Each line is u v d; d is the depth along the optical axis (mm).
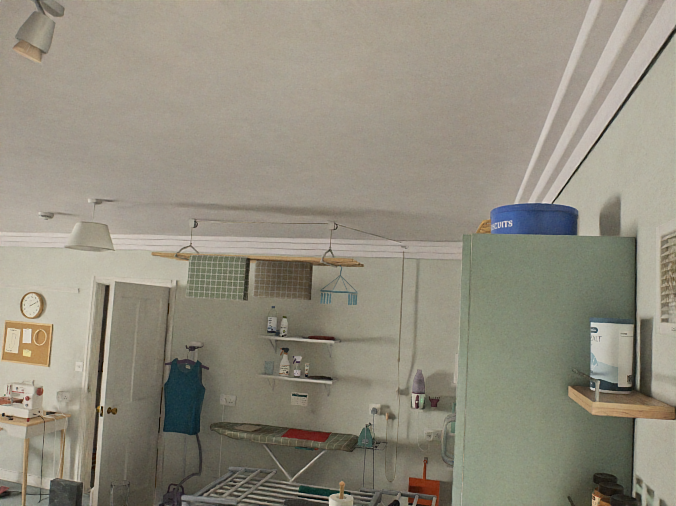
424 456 4199
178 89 1507
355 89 1447
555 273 1033
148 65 1358
